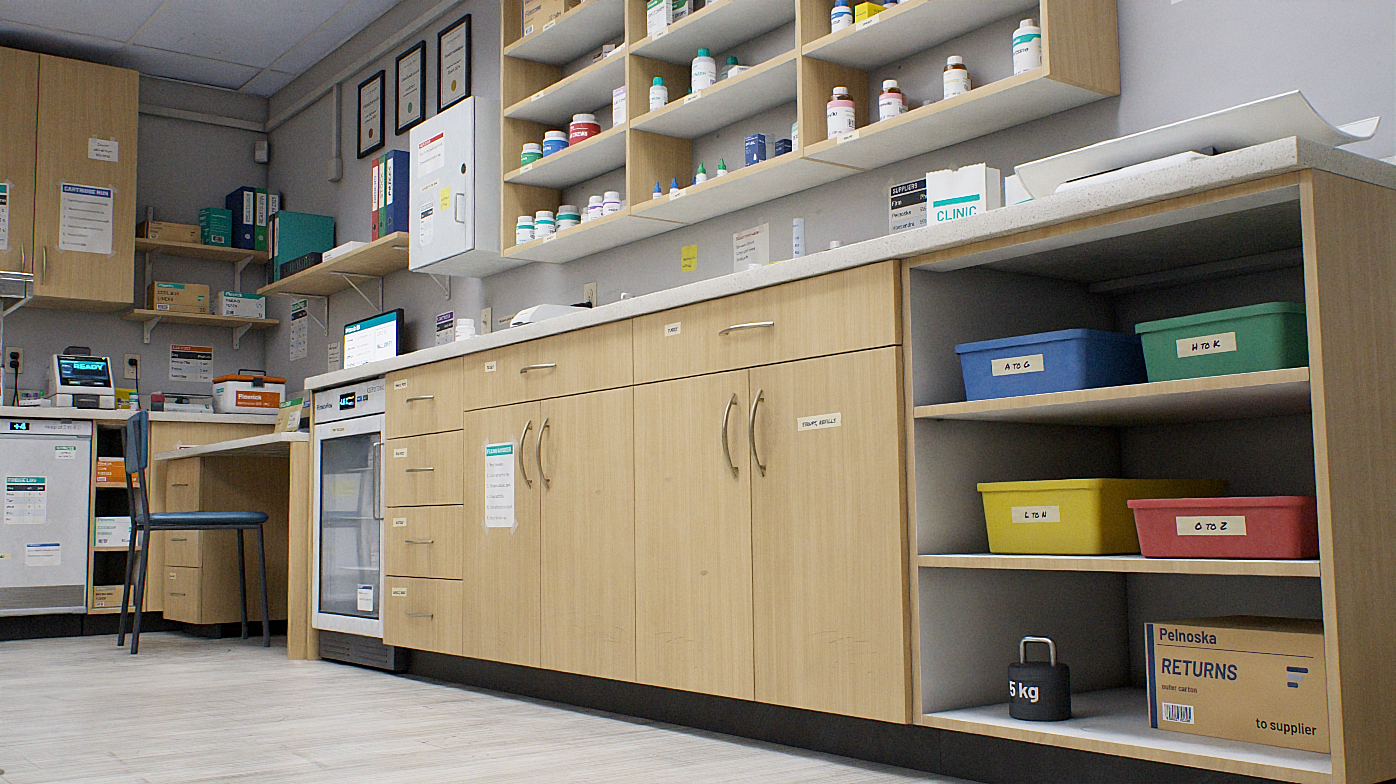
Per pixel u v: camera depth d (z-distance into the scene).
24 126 5.754
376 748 2.657
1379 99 2.292
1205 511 1.898
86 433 5.537
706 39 3.647
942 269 2.354
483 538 3.475
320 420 4.426
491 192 4.387
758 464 2.579
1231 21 2.521
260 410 6.017
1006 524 2.264
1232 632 1.970
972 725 2.176
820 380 2.475
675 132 3.775
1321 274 1.756
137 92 6.044
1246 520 1.856
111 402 5.825
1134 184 1.940
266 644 4.786
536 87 4.395
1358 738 1.717
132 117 6.023
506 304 4.696
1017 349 2.191
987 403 2.181
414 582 3.785
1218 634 1.990
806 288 2.517
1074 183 2.165
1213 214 1.950
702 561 2.733
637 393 2.946
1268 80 2.456
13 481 5.360
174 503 5.565
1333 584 1.714
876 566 2.339
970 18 2.942
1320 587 2.315
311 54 6.147
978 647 2.360
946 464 2.350
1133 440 2.626
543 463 3.252
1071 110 2.805
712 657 2.693
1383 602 1.782
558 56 4.353
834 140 3.057
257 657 4.531
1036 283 2.536
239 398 5.958
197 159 6.508
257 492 5.446
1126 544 2.156
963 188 2.659
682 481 2.800
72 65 5.889
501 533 3.401
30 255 5.726
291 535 4.462
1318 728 1.853
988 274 2.457
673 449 2.830
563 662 3.139
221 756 2.590
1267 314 1.875
